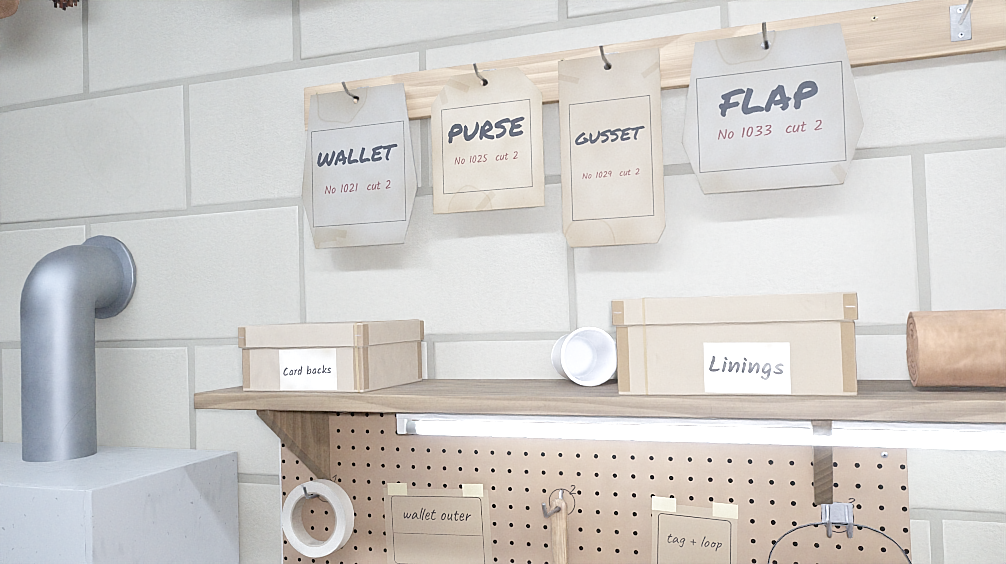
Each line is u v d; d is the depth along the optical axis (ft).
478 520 3.901
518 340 3.943
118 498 3.696
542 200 3.756
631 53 3.633
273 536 4.400
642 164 3.602
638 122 3.613
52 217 4.983
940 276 3.322
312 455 4.044
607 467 3.694
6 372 5.099
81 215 4.904
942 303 3.317
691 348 3.015
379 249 4.205
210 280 4.570
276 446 4.398
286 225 4.404
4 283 5.119
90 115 4.896
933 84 3.340
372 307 4.212
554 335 3.882
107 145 4.845
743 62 3.465
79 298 4.439
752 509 3.475
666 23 3.723
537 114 3.776
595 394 3.143
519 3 3.969
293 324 3.644
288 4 4.429
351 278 4.258
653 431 3.191
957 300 3.299
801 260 3.505
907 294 3.362
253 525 4.445
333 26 4.324
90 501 3.559
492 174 3.845
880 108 3.407
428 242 4.110
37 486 3.680
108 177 4.837
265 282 4.443
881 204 3.402
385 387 3.650
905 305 3.364
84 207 4.897
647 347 3.065
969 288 3.285
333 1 4.328
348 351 3.508
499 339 3.977
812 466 3.396
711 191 3.495
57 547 3.619
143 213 4.750
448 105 3.934
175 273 4.655
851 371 2.843
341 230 4.119
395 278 4.170
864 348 3.411
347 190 4.113
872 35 3.366
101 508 3.606
